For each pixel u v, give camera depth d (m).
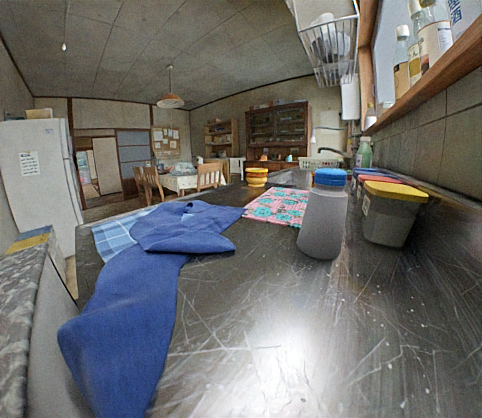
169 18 1.042
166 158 4.051
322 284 0.124
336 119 2.005
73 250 1.242
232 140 3.241
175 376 0.062
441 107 0.100
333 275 0.131
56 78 1.498
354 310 0.089
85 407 0.066
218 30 1.261
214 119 3.487
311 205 0.167
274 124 2.471
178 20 1.081
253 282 0.140
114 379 0.052
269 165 2.624
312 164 1.198
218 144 3.713
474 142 0.058
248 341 0.084
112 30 1.037
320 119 2.179
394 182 0.188
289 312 0.102
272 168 2.597
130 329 0.084
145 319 0.094
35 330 0.076
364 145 0.407
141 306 0.103
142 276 0.148
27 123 0.823
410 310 0.068
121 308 0.095
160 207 0.363
